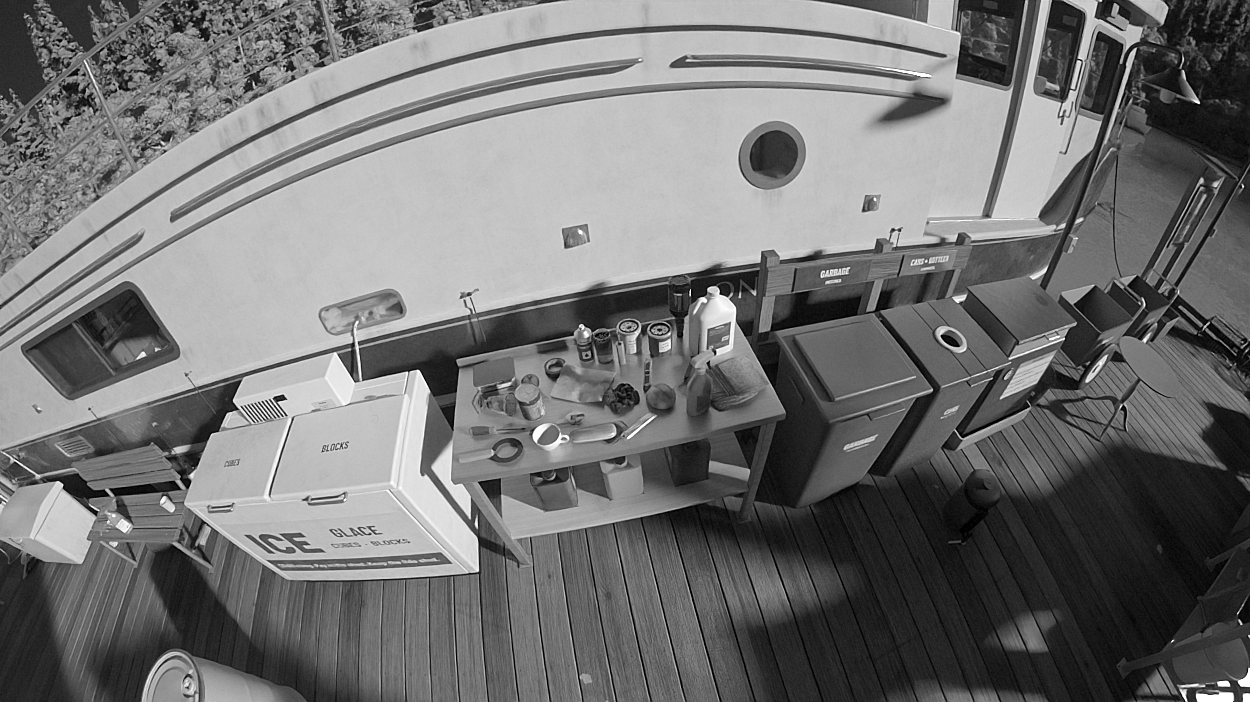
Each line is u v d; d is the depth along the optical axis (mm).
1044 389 2185
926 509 2025
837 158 1910
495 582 2029
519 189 1797
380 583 2012
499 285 2104
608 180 1846
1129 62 1544
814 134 1810
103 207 1109
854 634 1644
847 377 1642
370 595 1956
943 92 1663
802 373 1711
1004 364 1608
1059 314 1774
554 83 1510
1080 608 1333
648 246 2112
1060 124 1931
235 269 1655
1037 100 1811
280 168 1427
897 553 1888
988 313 1877
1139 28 1331
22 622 1257
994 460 2137
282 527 1476
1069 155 2180
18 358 1344
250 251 1625
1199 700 598
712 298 1626
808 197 2049
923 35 1407
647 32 1417
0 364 1292
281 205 1538
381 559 1751
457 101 1475
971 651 1413
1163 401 2055
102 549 1927
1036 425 2238
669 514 2267
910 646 1529
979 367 1617
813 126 1781
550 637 1816
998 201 2387
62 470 2154
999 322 1803
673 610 1875
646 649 1748
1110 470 1831
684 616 1847
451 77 1401
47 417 1737
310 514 1431
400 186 1657
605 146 1736
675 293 1685
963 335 1770
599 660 1725
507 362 1758
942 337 2082
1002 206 2423
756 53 1518
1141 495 1617
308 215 1614
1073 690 1060
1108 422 1973
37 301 1175
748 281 2358
